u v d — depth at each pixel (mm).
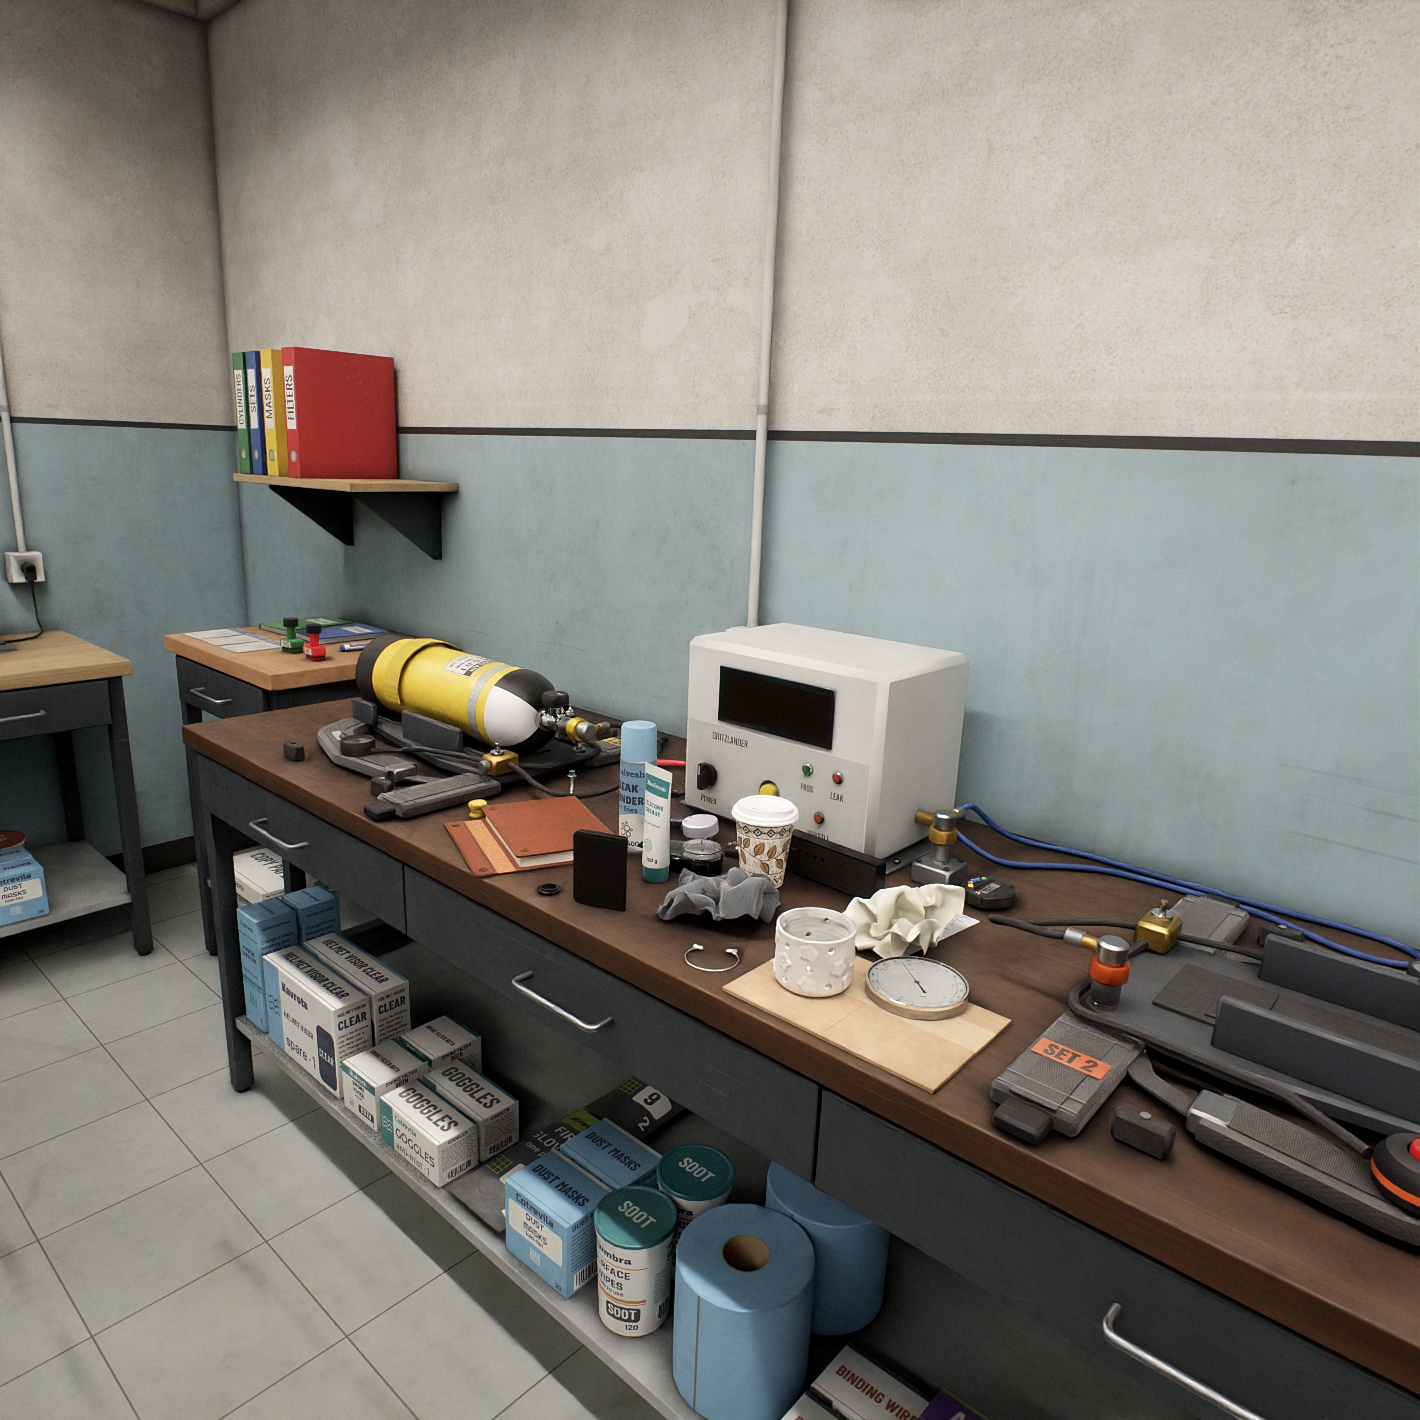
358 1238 1854
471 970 1436
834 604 1793
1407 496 1197
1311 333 1237
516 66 2120
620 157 1963
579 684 2310
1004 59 1434
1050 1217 857
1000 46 1434
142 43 2893
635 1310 1423
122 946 2890
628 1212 1451
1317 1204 805
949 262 1542
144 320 3047
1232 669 1363
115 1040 2434
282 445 2522
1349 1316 700
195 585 3318
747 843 1356
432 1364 1600
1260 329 1274
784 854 1366
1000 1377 1394
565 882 1372
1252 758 1364
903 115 1552
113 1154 2042
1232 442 1316
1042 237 1440
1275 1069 935
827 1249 1413
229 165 3049
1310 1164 808
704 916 1286
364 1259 1806
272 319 3016
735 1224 1400
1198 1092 951
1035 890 1403
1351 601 1254
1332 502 1251
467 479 2474
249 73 2881
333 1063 1933
